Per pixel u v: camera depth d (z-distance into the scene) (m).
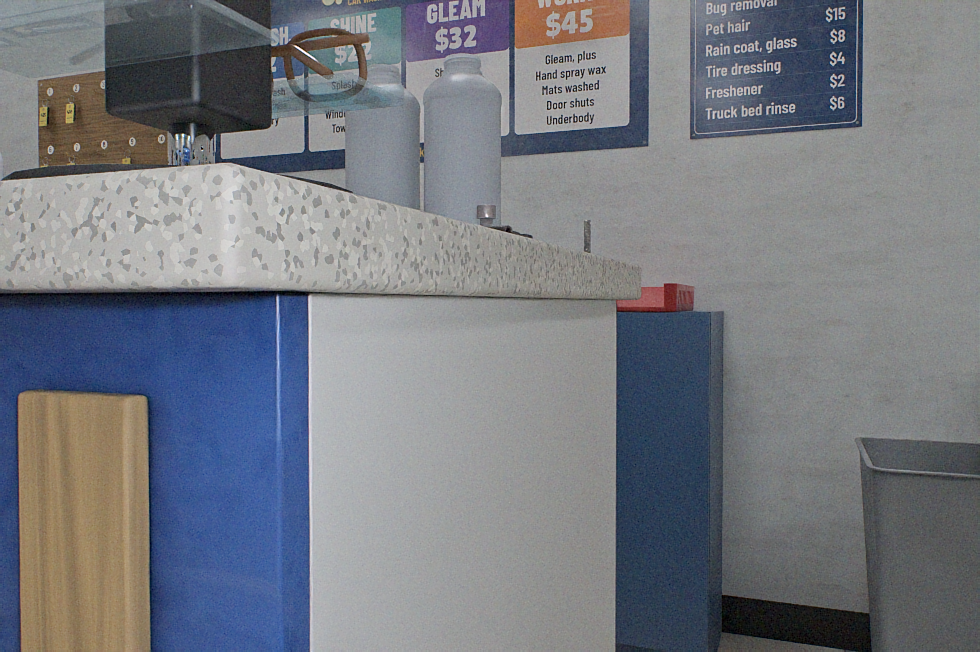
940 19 1.893
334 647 0.322
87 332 0.319
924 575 1.502
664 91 2.131
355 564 0.337
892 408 1.946
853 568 1.984
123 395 0.303
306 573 0.303
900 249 1.933
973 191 1.875
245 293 0.291
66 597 0.310
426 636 0.403
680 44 2.114
